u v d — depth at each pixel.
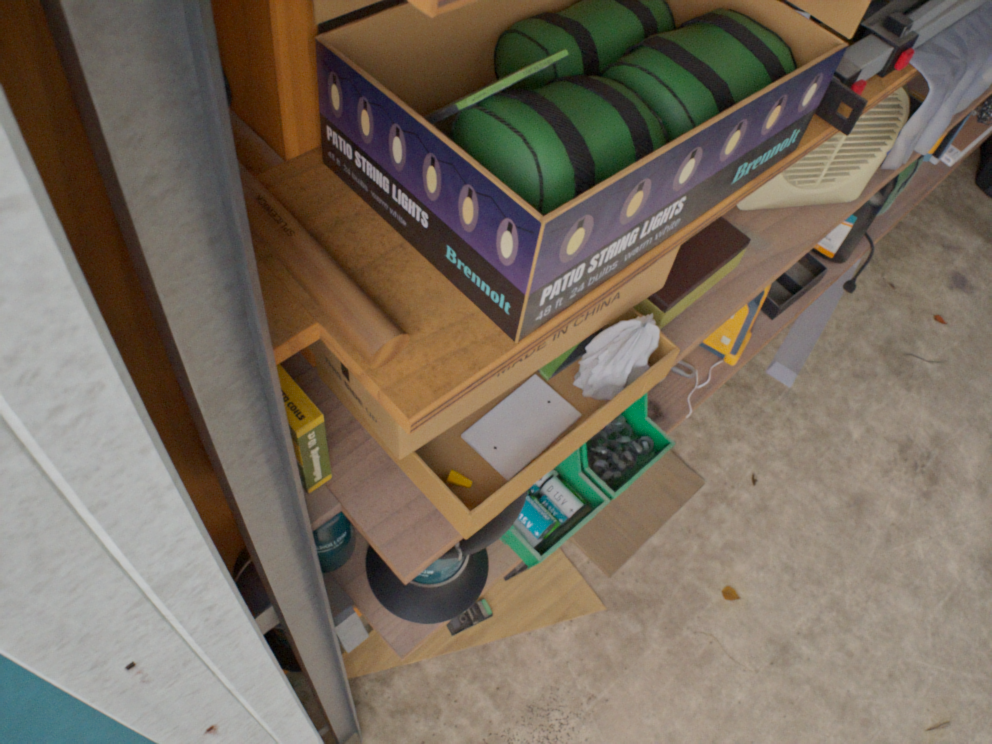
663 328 0.951
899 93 0.929
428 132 0.483
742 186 0.662
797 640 1.871
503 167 0.497
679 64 0.580
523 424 0.839
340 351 0.530
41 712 0.427
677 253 0.934
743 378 2.311
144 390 0.900
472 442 0.820
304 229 0.544
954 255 2.756
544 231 0.452
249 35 0.553
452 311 0.551
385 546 0.757
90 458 0.286
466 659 1.766
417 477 0.777
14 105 0.557
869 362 2.407
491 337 0.542
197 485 1.127
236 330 0.435
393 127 0.511
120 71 0.276
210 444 0.462
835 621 1.908
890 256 2.702
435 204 0.523
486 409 0.850
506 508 0.846
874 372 2.386
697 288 0.929
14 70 0.539
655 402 1.288
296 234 0.535
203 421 0.432
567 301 0.554
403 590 1.031
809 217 1.098
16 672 0.378
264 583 0.697
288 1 0.511
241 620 0.506
